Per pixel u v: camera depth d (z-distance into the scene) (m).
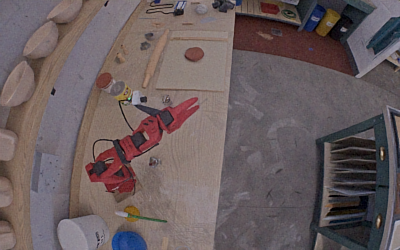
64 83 0.463
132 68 0.696
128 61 0.706
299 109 1.565
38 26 0.256
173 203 0.574
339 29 1.594
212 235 0.549
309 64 1.694
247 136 1.507
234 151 1.479
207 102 0.653
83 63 0.539
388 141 0.609
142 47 0.701
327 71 1.681
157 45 0.672
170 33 0.742
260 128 1.522
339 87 1.635
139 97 0.342
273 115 1.550
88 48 0.538
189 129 0.630
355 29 1.436
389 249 0.450
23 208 0.195
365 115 1.563
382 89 1.662
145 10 0.800
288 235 1.311
